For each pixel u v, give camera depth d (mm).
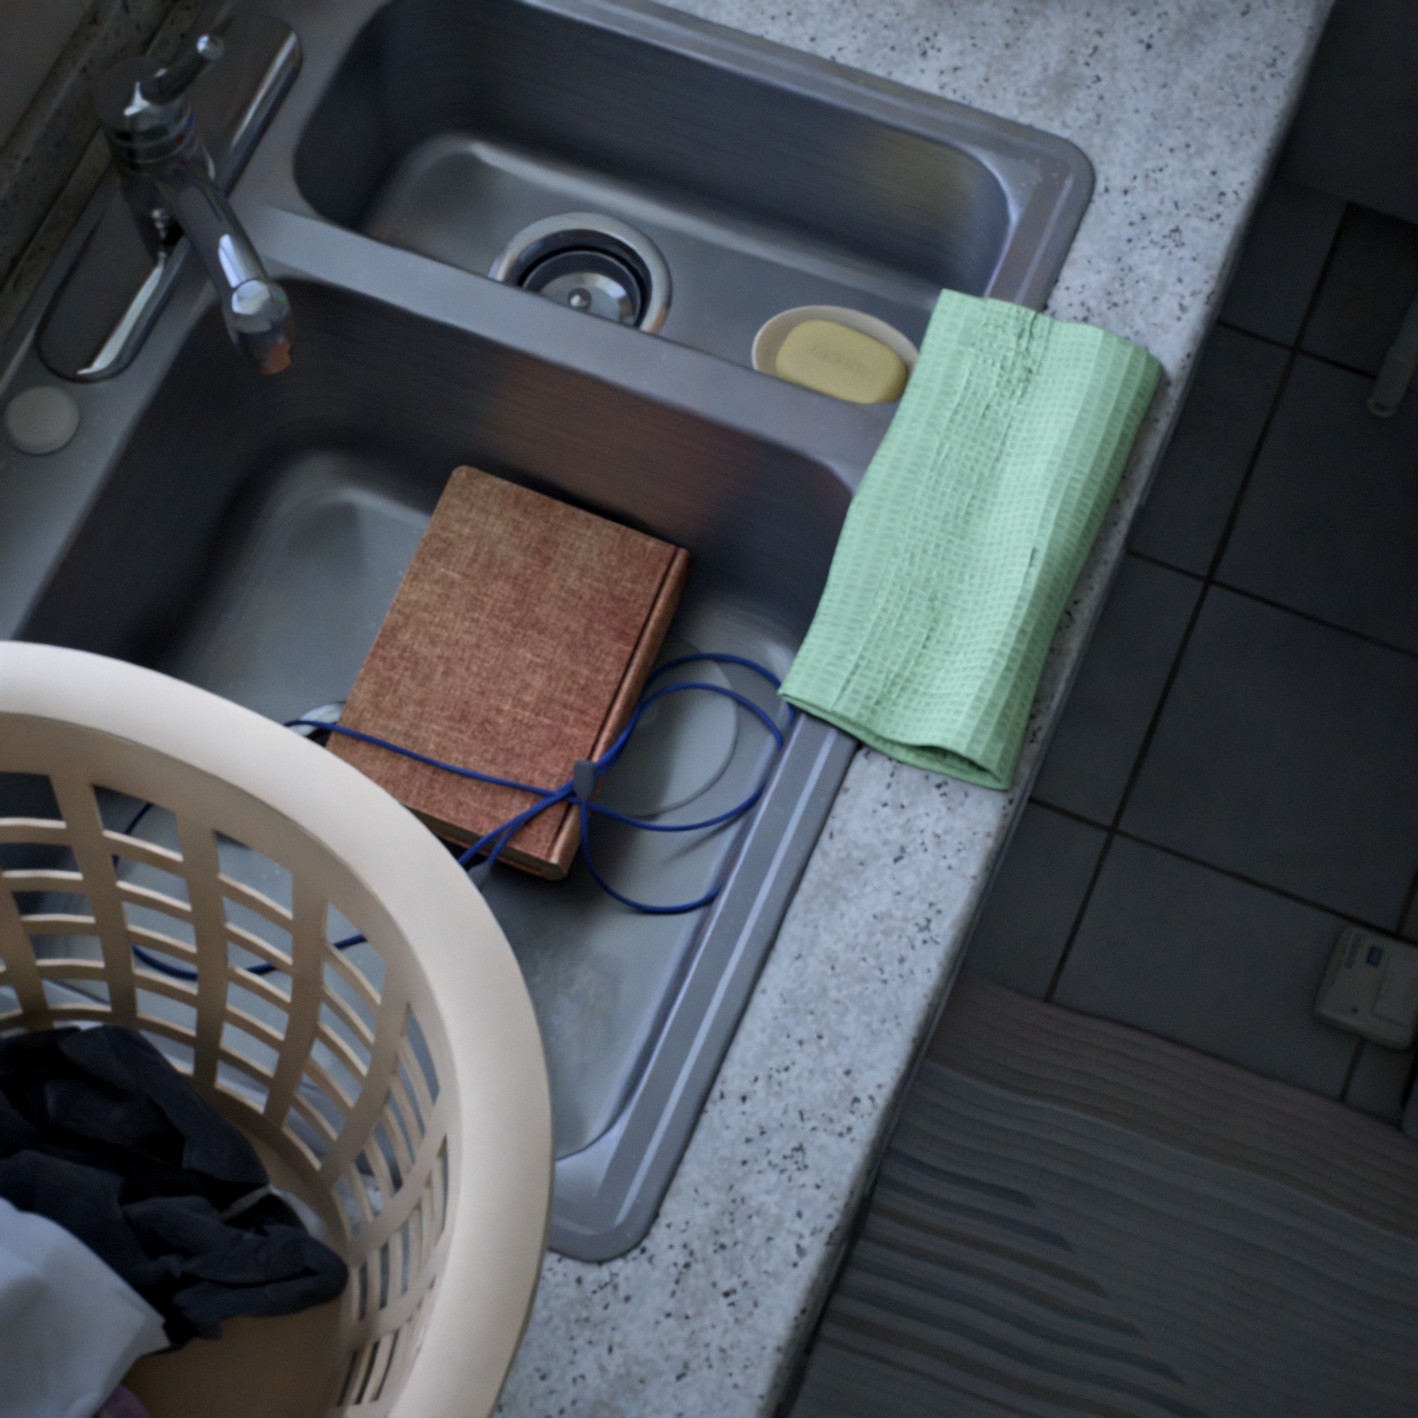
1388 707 2430
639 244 1724
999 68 1595
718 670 1660
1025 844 2387
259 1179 1270
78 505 1495
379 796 1143
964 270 1667
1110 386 1490
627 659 1608
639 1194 1345
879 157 1611
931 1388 2205
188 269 1550
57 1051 1311
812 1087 1367
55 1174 1269
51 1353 1223
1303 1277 2234
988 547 1464
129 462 1521
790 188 1675
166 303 1541
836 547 1551
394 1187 1352
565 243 1735
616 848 1620
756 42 1601
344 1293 1319
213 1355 1317
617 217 1732
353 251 1553
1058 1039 2309
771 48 1599
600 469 1603
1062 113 1583
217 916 1248
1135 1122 2285
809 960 1392
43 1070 1306
